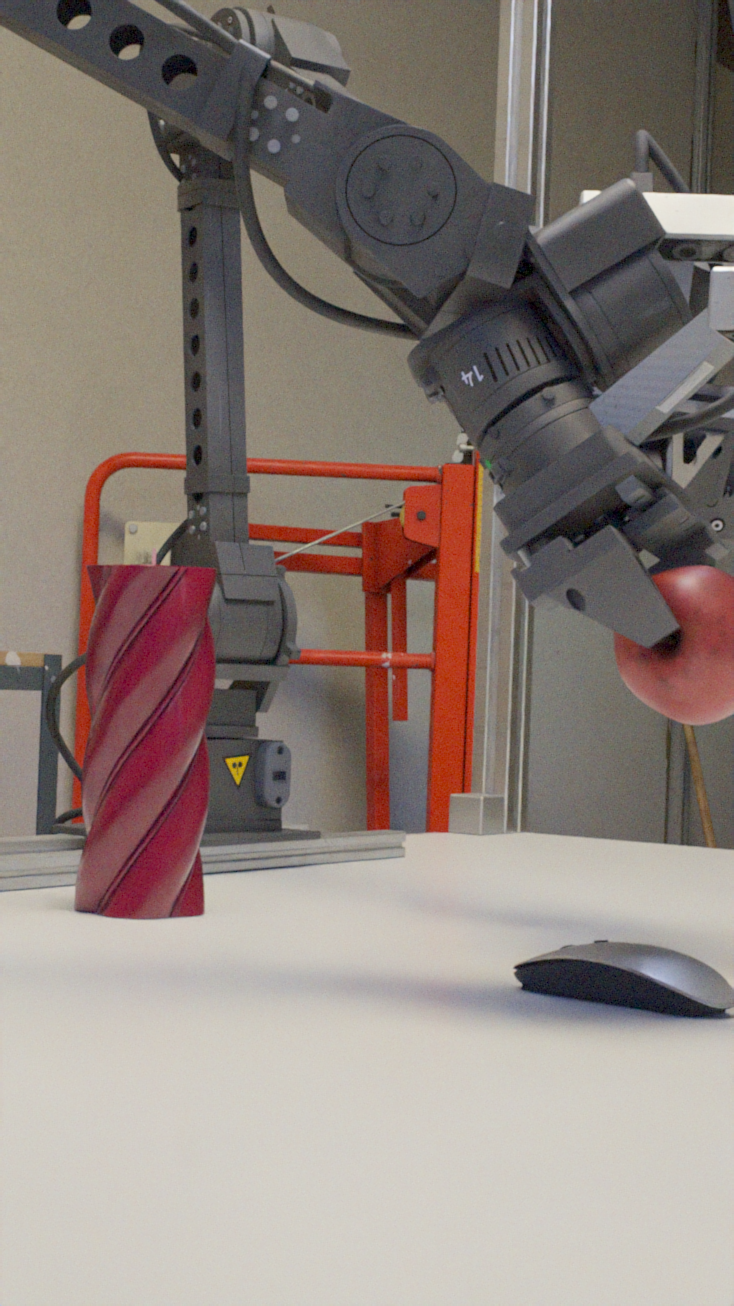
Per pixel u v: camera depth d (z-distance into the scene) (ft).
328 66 4.745
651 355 2.976
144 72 3.065
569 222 3.023
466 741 10.824
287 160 3.062
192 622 3.933
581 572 2.829
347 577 12.990
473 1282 1.625
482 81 14.189
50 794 8.763
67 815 5.268
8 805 10.524
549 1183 1.957
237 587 4.870
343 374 12.897
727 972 3.472
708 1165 2.056
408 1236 1.752
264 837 4.918
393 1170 1.985
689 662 2.869
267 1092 2.332
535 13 6.474
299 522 12.550
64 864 4.416
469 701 10.823
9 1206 1.800
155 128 4.966
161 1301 1.546
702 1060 2.638
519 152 6.488
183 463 10.704
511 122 6.525
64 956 3.362
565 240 3.018
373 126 3.062
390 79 13.249
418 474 10.842
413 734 13.673
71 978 3.128
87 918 3.881
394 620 11.564
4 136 10.378
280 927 3.856
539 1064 2.567
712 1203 1.905
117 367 11.132
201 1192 1.874
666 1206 1.887
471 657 10.825
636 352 3.050
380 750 11.671
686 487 3.351
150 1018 2.797
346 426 12.938
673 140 16.667
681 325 3.051
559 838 6.354
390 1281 1.620
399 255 3.007
